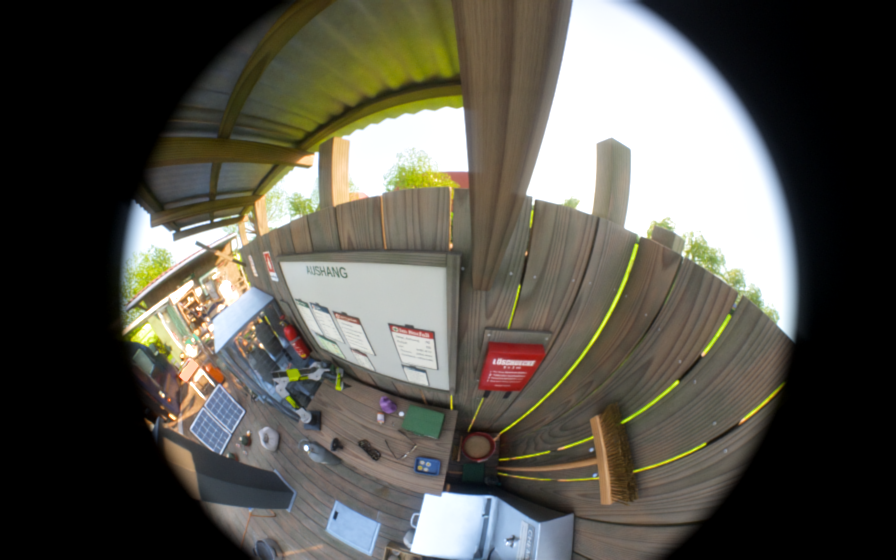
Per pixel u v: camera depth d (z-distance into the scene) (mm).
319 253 388
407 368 622
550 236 310
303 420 423
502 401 730
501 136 55
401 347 546
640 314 237
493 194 101
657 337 166
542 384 605
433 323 461
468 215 318
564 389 532
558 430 441
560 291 371
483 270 254
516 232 320
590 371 404
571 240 304
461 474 825
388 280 409
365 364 701
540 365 536
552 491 219
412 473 425
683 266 103
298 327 746
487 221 134
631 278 282
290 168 385
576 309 389
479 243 174
